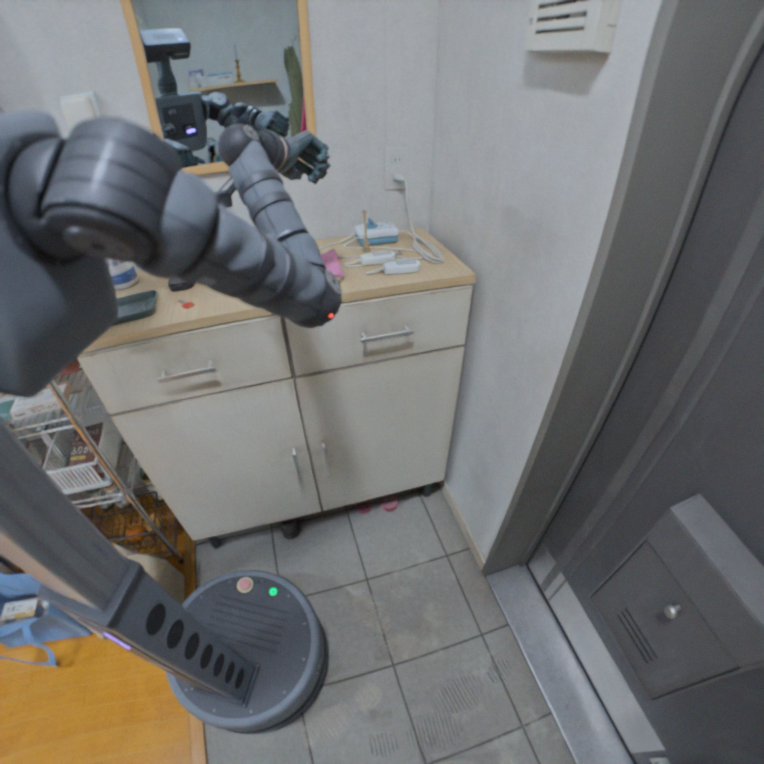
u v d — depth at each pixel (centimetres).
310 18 76.3
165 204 26.8
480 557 133.2
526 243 76.4
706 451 61.0
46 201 22.1
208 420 97.1
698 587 56.6
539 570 126.2
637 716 83.9
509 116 70.1
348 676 109.8
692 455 64.1
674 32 36.5
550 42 50.1
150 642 51.9
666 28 36.3
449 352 106.0
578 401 79.1
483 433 114.7
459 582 132.3
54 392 79.6
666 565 63.5
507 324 90.3
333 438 114.6
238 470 111.8
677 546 60.6
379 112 95.0
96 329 36.6
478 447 120.0
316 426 109.5
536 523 115.0
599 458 89.8
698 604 56.7
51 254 27.4
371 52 84.7
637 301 64.9
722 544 55.5
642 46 40.2
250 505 123.7
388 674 110.3
